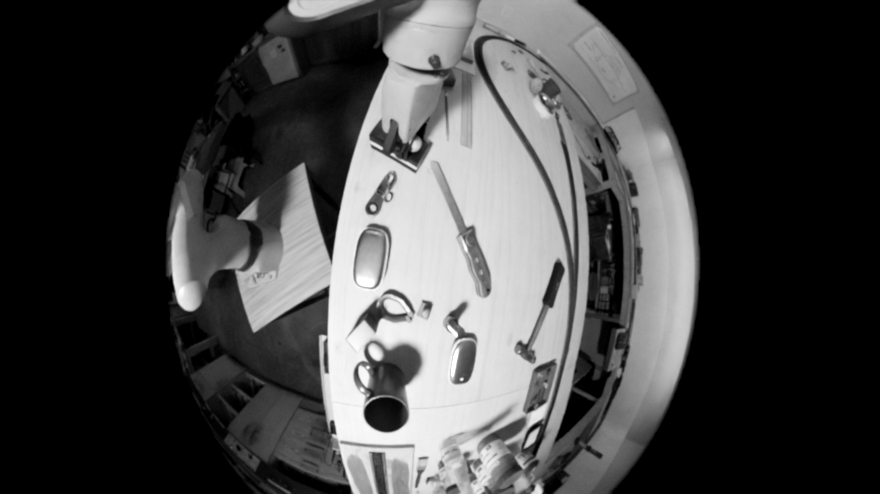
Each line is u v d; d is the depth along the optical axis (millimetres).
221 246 138
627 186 1030
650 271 809
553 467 518
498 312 372
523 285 395
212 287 647
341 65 1173
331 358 274
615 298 1382
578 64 445
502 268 377
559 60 532
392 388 230
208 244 96
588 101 711
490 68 414
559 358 445
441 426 328
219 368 452
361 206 300
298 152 1102
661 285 591
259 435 343
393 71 117
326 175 1189
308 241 400
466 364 321
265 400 668
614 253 1463
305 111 1094
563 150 484
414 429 311
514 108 424
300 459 424
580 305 482
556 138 484
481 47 411
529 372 402
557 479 526
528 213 407
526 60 511
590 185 1047
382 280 292
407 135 196
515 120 407
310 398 1052
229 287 842
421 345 323
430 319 329
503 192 386
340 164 1222
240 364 804
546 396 415
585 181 1036
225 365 563
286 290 376
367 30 784
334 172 1208
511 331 382
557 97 549
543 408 412
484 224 367
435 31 65
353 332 243
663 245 570
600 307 1350
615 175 798
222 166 474
